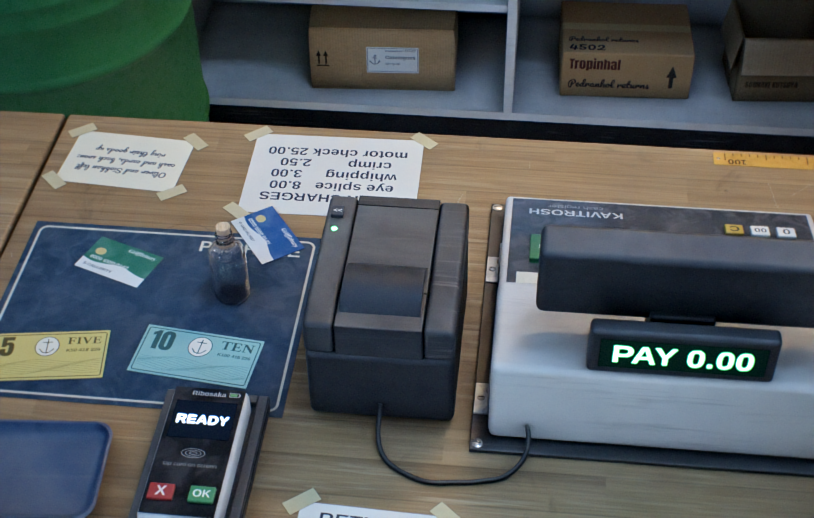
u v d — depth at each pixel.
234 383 1.359
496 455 1.288
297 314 1.431
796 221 1.473
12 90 2.310
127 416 1.330
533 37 3.229
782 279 1.141
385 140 1.649
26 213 1.559
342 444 1.300
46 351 1.395
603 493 1.253
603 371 1.220
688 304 1.194
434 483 1.259
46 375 1.370
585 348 1.240
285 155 1.630
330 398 1.304
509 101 2.987
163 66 2.459
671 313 1.209
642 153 1.625
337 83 3.075
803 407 1.217
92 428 1.303
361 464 1.282
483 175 1.598
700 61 3.146
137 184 1.594
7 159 1.633
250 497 1.255
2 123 1.687
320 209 1.556
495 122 3.072
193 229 1.534
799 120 2.975
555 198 1.565
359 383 1.284
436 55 3.006
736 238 1.147
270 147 1.642
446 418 1.306
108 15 2.292
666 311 1.210
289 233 1.524
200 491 1.198
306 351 1.268
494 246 1.499
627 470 1.272
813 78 2.977
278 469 1.279
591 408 1.250
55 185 1.594
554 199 1.514
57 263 1.494
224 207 1.560
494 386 1.244
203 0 3.257
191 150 1.640
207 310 1.437
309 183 1.591
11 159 1.633
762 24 3.077
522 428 1.281
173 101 2.528
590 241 1.151
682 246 1.145
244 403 1.282
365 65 3.034
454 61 3.021
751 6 3.044
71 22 2.255
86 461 1.284
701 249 1.142
